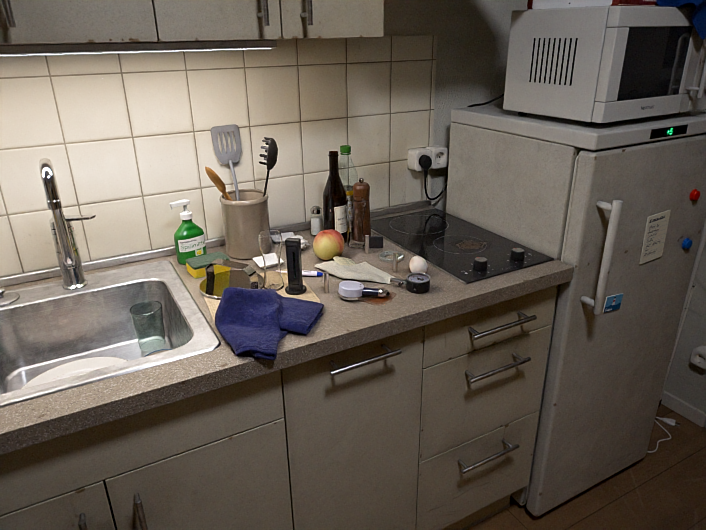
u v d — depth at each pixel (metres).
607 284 1.474
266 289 1.159
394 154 1.728
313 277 1.333
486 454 1.535
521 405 1.537
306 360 1.060
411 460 1.383
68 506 0.963
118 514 1.018
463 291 1.252
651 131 1.345
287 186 1.586
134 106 1.318
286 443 1.171
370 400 1.239
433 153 1.749
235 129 1.452
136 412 0.921
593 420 1.688
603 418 1.714
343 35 1.176
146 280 1.331
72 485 0.953
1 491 0.895
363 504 1.350
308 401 1.150
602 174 1.307
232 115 1.440
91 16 0.943
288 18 1.107
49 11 0.912
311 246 1.526
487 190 1.614
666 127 1.369
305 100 1.524
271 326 1.070
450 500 1.526
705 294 2.053
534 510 1.720
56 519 0.960
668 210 1.490
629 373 1.698
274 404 1.109
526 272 1.345
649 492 1.861
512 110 1.516
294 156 1.565
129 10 0.968
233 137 1.461
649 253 1.516
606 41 1.233
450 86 1.754
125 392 0.915
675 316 1.717
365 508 1.359
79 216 1.215
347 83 1.568
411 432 1.346
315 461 1.220
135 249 1.435
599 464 1.806
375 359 1.144
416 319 1.167
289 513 1.235
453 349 1.317
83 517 0.971
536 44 1.399
